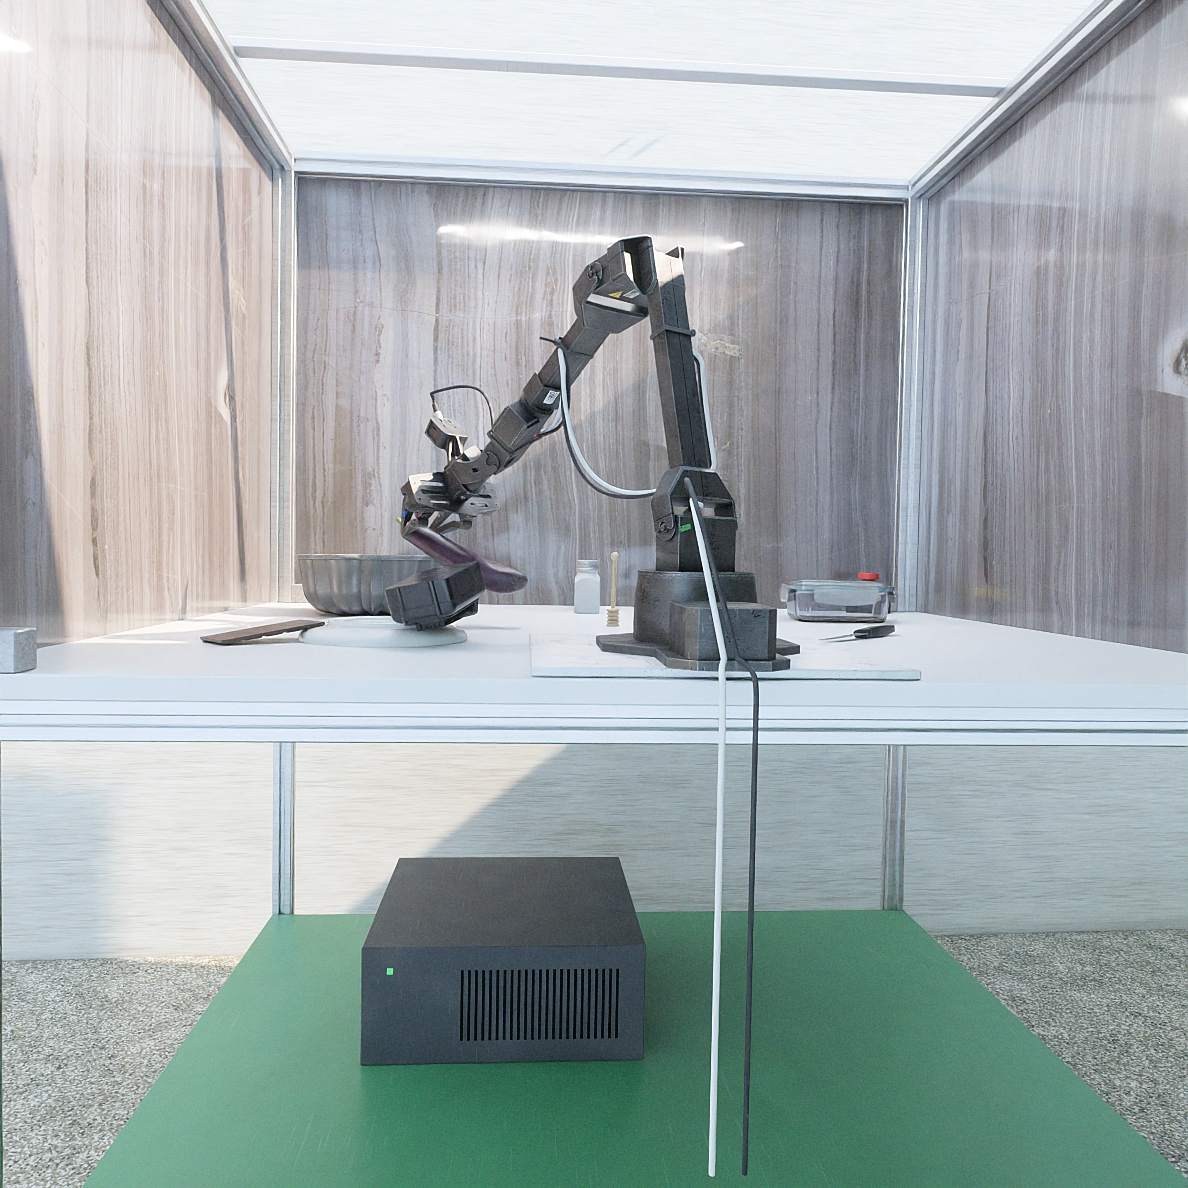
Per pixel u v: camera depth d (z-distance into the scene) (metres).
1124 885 2.499
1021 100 1.521
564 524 1.959
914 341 1.964
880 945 1.804
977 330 1.724
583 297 1.075
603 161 2.279
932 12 2.354
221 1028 1.449
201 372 1.471
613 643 0.967
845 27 2.331
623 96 2.278
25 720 0.814
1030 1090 1.320
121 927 2.223
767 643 0.834
